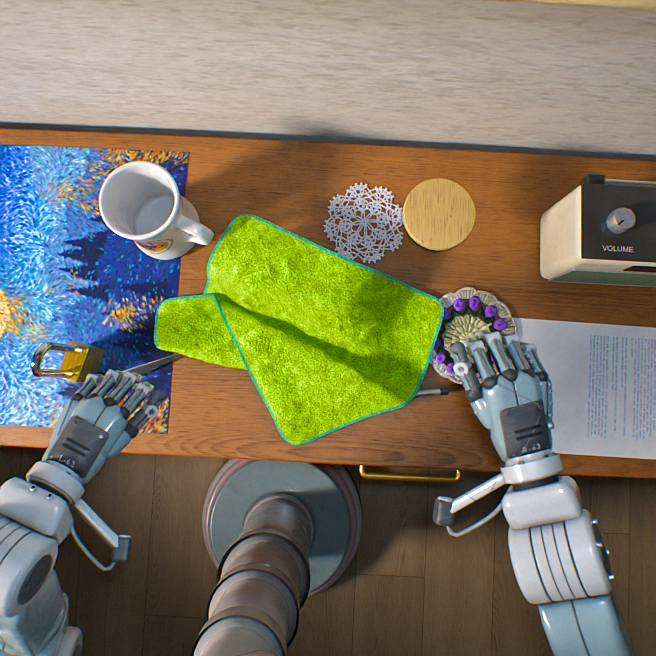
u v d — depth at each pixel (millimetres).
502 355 429
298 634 1488
